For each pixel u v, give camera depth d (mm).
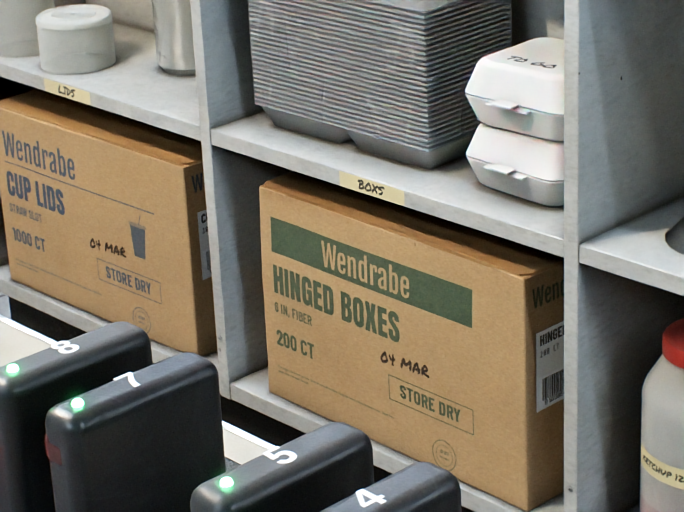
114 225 2643
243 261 2484
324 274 2326
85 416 482
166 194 2533
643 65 1969
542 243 2006
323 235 2306
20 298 2873
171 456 504
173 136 2600
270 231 2386
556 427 2166
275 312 2427
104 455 487
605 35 1909
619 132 1968
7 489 514
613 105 1949
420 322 2213
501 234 2048
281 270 2391
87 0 2935
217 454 516
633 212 2022
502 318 2104
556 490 2197
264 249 2405
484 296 2119
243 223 2467
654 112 2004
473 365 2164
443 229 2200
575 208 1952
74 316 2771
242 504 439
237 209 2453
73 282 2770
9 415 503
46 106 2758
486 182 2125
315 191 2340
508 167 2074
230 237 2456
